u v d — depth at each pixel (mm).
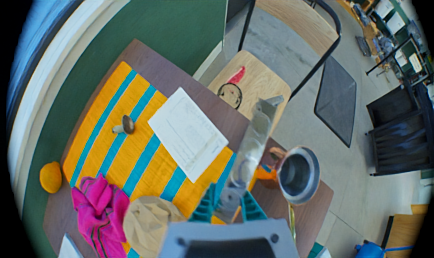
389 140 803
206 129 285
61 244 173
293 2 393
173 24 559
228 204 150
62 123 272
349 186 1006
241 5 1332
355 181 1021
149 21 434
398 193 1001
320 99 1182
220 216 149
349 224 914
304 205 263
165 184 255
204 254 55
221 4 794
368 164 1074
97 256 183
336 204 962
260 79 655
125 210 231
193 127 284
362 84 1339
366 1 1463
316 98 1188
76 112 317
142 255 159
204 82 1137
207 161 271
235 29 1308
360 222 916
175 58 726
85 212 189
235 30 1304
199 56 960
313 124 1123
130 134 258
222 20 939
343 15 1748
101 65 345
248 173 152
